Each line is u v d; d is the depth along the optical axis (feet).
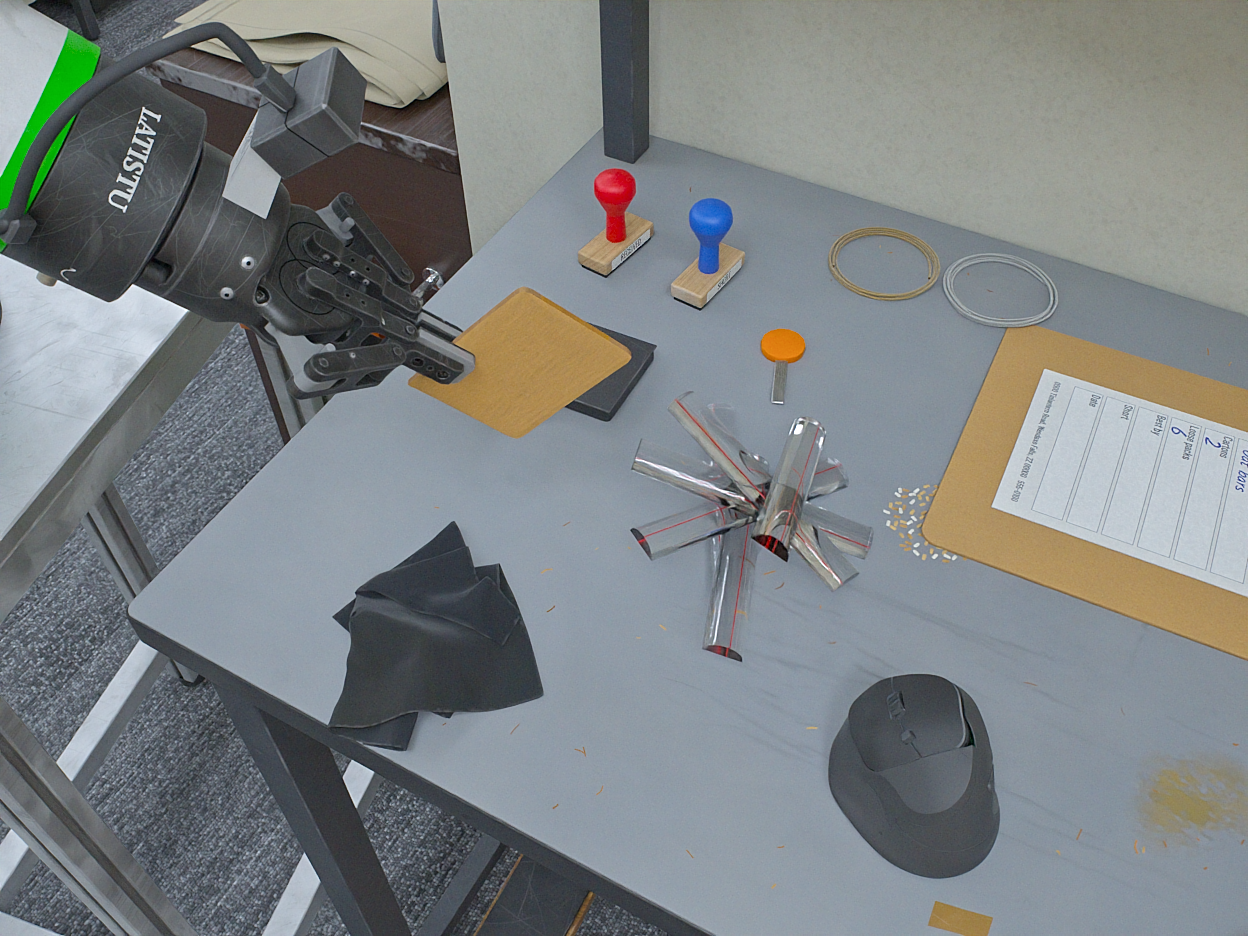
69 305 2.881
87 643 5.752
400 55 4.068
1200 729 2.104
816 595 2.314
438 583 2.287
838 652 2.227
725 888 1.930
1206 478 2.478
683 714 2.145
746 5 2.960
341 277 1.930
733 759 2.084
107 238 1.620
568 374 2.122
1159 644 2.224
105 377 2.709
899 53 2.842
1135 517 2.412
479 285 2.952
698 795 2.040
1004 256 2.978
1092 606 2.285
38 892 4.922
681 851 1.973
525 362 2.093
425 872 4.966
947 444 2.572
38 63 1.530
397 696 2.118
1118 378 2.686
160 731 5.426
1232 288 2.819
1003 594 2.308
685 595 2.319
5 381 2.706
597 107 3.430
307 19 4.365
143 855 5.028
